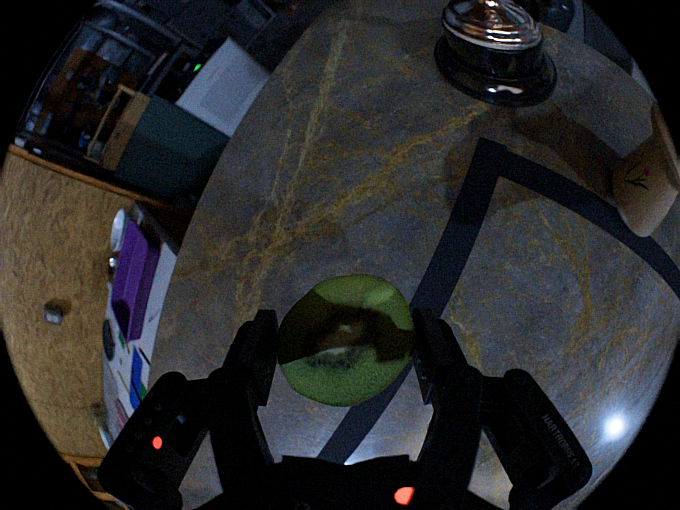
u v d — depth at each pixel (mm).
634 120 122
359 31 308
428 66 251
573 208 168
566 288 163
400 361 97
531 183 189
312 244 271
